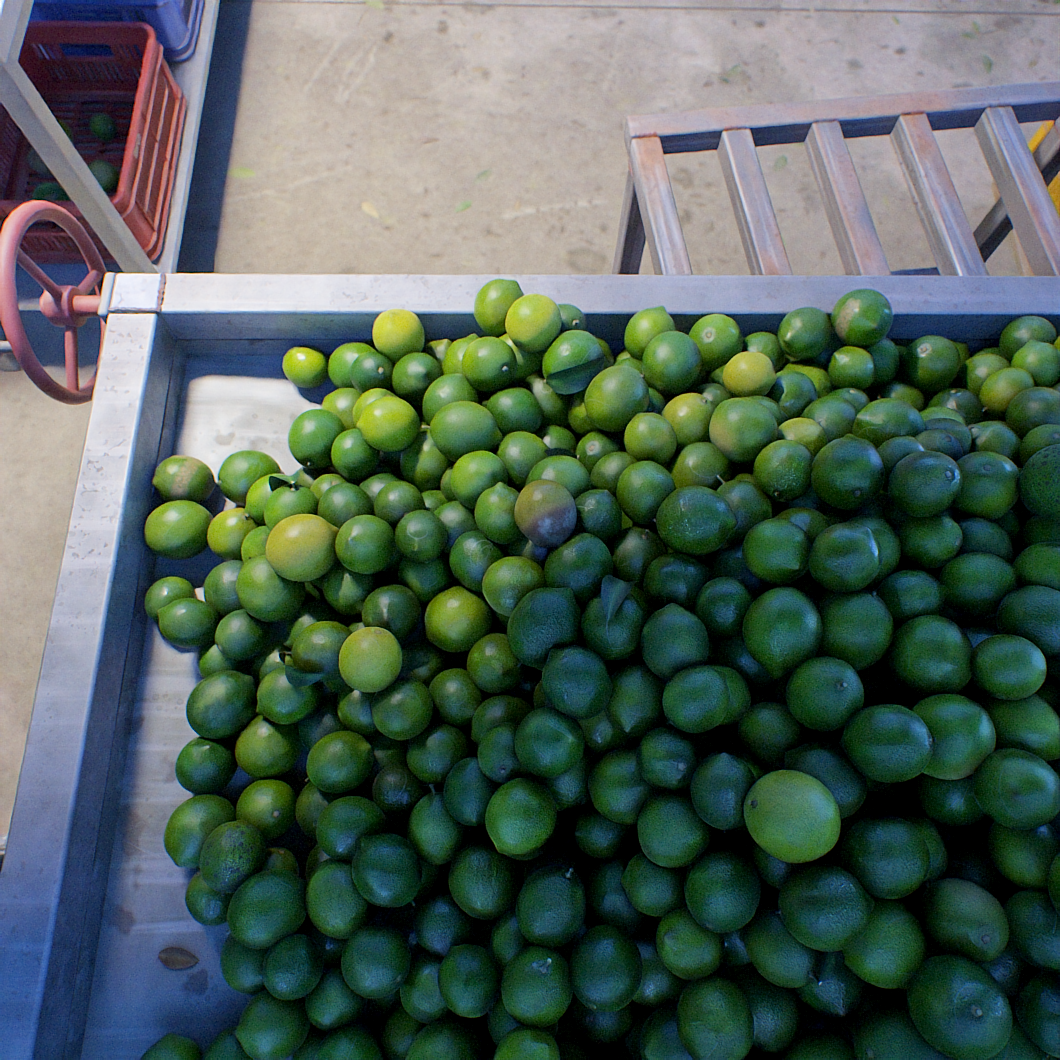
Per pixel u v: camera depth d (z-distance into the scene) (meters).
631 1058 0.610
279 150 1.822
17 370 1.606
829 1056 0.527
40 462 1.547
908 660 0.576
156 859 0.716
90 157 1.506
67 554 0.724
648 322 0.797
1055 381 0.800
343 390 0.832
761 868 0.551
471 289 0.834
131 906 0.702
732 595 0.610
